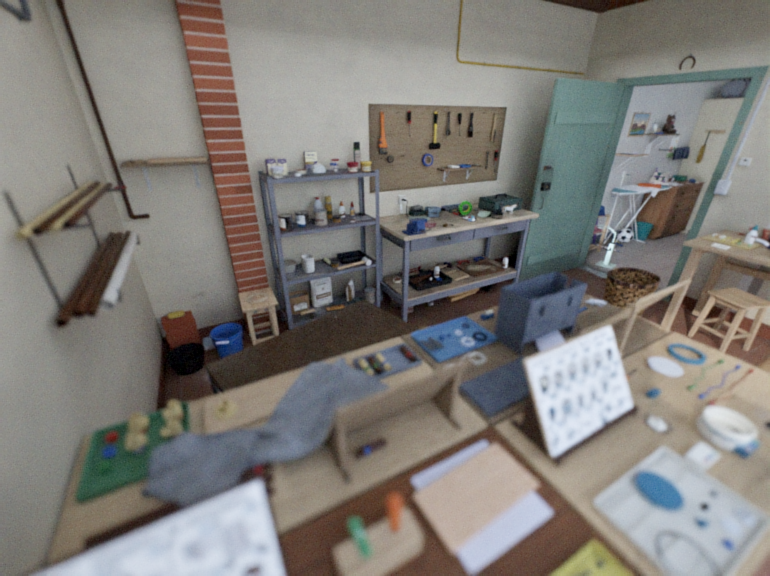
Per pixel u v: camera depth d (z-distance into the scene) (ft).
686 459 3.388
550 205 12.077
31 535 2.577
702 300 10.733
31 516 2.625
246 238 8.799
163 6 6.702
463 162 11.548
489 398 4.104
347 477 3.208
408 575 2.553
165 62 7.035
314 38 8.126
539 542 2.755
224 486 3.010
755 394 4.250
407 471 3.307
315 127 8.914
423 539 2.772
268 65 7.899
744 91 16.443
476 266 12.481
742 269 9.765
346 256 10.670
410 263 12.232
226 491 2.179
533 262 12.819
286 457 3.274
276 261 9.792
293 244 9.870
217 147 7.715
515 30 10.597
